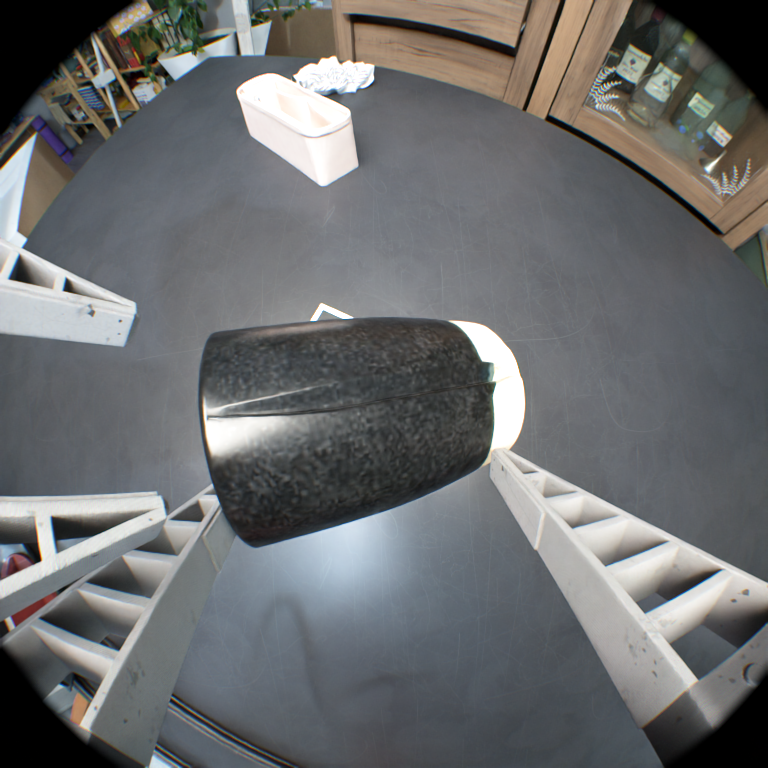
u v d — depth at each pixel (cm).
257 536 8.6
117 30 59.8
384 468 9.2
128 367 35.7
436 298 38.1
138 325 37.0
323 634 30.1
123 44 69.8
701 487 33.7
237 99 47.7
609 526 6.4
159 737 24.2
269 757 24.6
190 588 5.8
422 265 39.0
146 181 42.9
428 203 41.1
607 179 44.2
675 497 33.5
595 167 44.7
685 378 36.9
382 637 30.2
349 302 37.8
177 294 37.9
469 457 10.8
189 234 39.9
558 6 28.8
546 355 36.9
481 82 54.1
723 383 37.0
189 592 5.7
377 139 44.0
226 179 42.2
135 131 47.1
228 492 7.6
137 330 36.8
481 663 29.5
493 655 29.7
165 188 42.2
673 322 38.7
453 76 55.5
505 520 33.1
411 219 40.4
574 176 43.8
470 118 46.0
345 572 31.7
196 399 35.1
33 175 65.1
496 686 28.7
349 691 28.5
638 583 5.3
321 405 8.8
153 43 75.2
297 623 30.3
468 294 38.3
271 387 8.3
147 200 41.8
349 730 27.1
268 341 9.2
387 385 9.4
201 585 6.3
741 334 39.1
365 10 41.3
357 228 40.0
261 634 29.8
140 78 100.8
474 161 43.3
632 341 37.7
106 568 5.2
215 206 41.0
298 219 40.3
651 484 33.9
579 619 5.5
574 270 39.6
